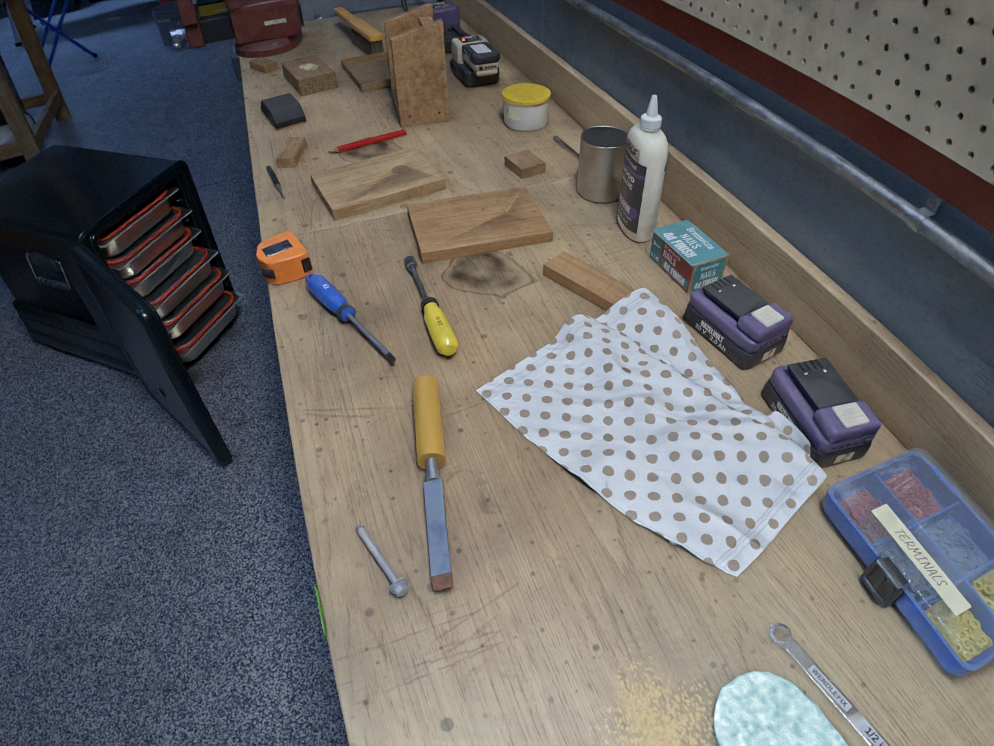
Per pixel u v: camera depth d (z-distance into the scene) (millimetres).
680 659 513
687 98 914
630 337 785
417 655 521
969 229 545
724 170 880
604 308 830
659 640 525
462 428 696
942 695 475
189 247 1940
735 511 610
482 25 1610
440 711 488
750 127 802
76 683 1313
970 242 548
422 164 1090
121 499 1672
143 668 1345
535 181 1076
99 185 1746
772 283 813
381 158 1110
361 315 835
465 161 1133
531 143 1180
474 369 760
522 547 592
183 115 3527
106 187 1735
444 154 1154
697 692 493
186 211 1897
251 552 1560
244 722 1268
